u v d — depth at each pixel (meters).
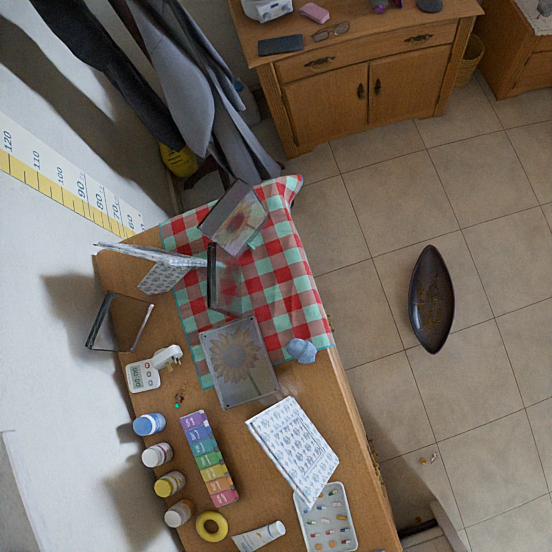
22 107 0.767
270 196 0.974
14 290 0.647
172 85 0.971
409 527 1.672
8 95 0.721
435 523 1.638
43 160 0.821
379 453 1.804
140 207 1.408
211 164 1.731
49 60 0.919
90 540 0.629
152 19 0.769
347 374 1.834
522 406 1.812
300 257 0.966
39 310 0.711
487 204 1.891
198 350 0.946
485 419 1.810
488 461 1.794
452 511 1.777
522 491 1.779
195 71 0.965
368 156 1.917
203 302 0.955
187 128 1.164
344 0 1.202
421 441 1.806
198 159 1.930
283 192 1.004
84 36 0.741
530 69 1.685
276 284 0.956
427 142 1.921
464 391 1.821
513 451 1.795
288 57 1.233
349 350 1.843
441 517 1.558
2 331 0.589
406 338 1.844
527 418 1.807
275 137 1.933
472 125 1.928
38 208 0.777
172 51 0.869
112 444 0.826
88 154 1.075
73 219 0.925
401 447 1.805
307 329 0.947
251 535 0.893
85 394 0.790
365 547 0.905
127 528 0.755
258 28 1.196
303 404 0.934
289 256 0.961
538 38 1.449
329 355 0.943
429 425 1.811
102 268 0.967
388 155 1.917
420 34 1.281
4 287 0.620
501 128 1.925
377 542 0.905
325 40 1.187
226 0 1.281
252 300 0.954
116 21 1.174
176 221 0.973
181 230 0.971
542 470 1.785
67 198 0.907
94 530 0.652
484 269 1.866
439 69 1.528
